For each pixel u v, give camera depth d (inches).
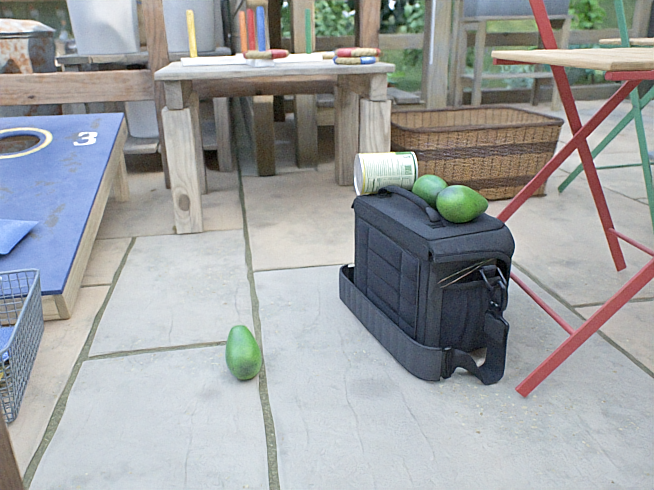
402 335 33.58
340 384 33.00
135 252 53.55
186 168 55.38
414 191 35.48
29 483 26.37
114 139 61.49
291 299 43.49
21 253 43.03
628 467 26.27
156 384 33.30
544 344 36.59
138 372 34.50
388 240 35.68
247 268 49.57
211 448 28.02
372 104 56.23
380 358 35.52
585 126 41.13
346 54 55.14
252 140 86.85
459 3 135.93
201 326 39.73
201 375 34.07
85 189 51.77
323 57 66.63
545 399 31.20
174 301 43.56
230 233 58.01
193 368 34.82
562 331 38.11
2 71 76.54
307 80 73.35
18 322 31.05
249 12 59.35
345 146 72.67
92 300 44.04
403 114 74.97
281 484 25.86
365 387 32.68
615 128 58.71
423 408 30.74
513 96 148.86
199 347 37.47
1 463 14.21
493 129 61.82
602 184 72.84
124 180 69.01
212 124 99.38
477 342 33.74
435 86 83.57
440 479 25.87
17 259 42.37
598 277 46.11
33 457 28.00
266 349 36.75
